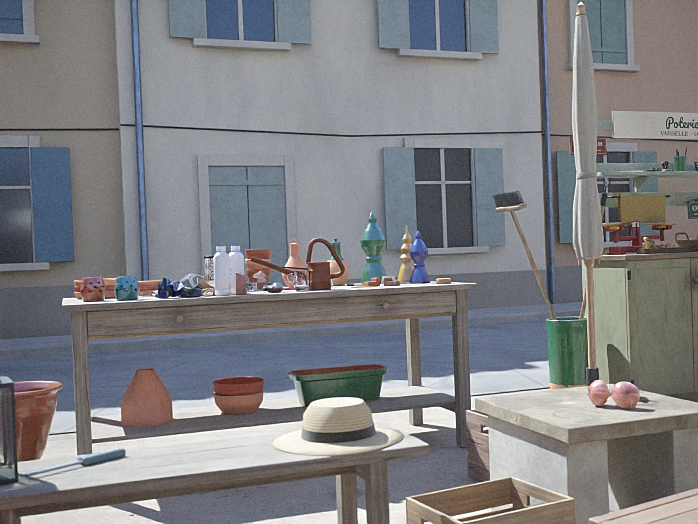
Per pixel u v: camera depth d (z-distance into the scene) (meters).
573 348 4.736
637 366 4.671
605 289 4.841
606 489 2.556
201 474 1.989
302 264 4.243
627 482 2.869
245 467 2.026
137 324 3.485
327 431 2.188
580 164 4.210
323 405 2.252
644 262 4.686
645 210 5.102
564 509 2.464
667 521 1.811
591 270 4.220
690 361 4.803
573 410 2.714
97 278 3.572
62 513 3.193
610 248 4.972
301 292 3.696
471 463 3.467
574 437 2.458
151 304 3.469
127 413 3.716
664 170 5.078
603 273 4.853
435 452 3.941
